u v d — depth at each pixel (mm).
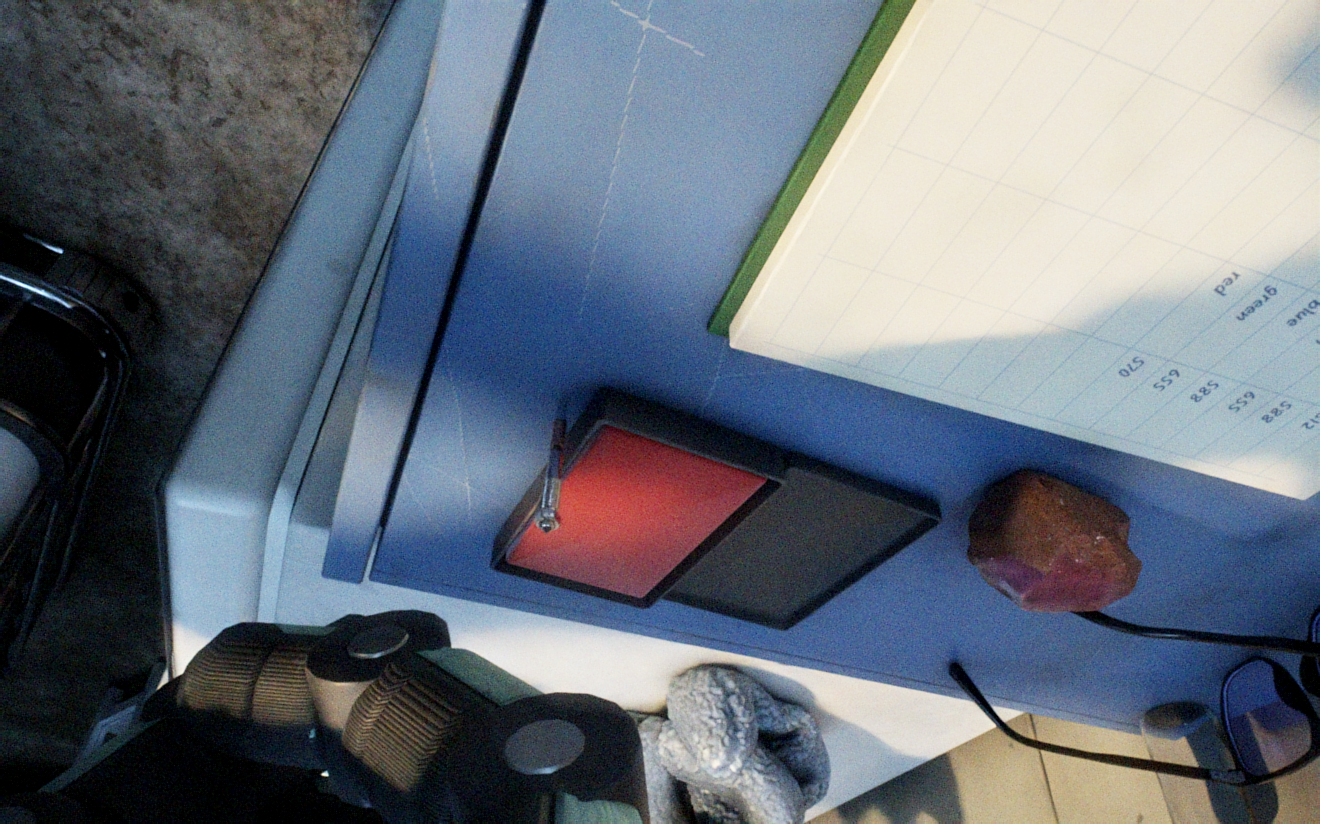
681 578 349
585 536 330
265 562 510
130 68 1163
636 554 339
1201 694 466
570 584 360
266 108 1205
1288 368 252
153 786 127
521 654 563
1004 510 302
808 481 318
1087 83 186
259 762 142
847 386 282
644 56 197
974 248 221
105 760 130
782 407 291
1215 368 253
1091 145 197
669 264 244
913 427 297
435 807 103
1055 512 293
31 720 3072
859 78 196
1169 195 207
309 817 141
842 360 254
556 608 406
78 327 1375
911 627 413
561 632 537
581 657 565
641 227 234
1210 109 190
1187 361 251
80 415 1407
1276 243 217
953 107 191
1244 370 253
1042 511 295
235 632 139
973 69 184
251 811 138
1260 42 178
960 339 246
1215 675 447
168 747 133
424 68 741
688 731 540
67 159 1276
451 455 315
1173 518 337
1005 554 293
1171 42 179
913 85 187
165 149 1259
